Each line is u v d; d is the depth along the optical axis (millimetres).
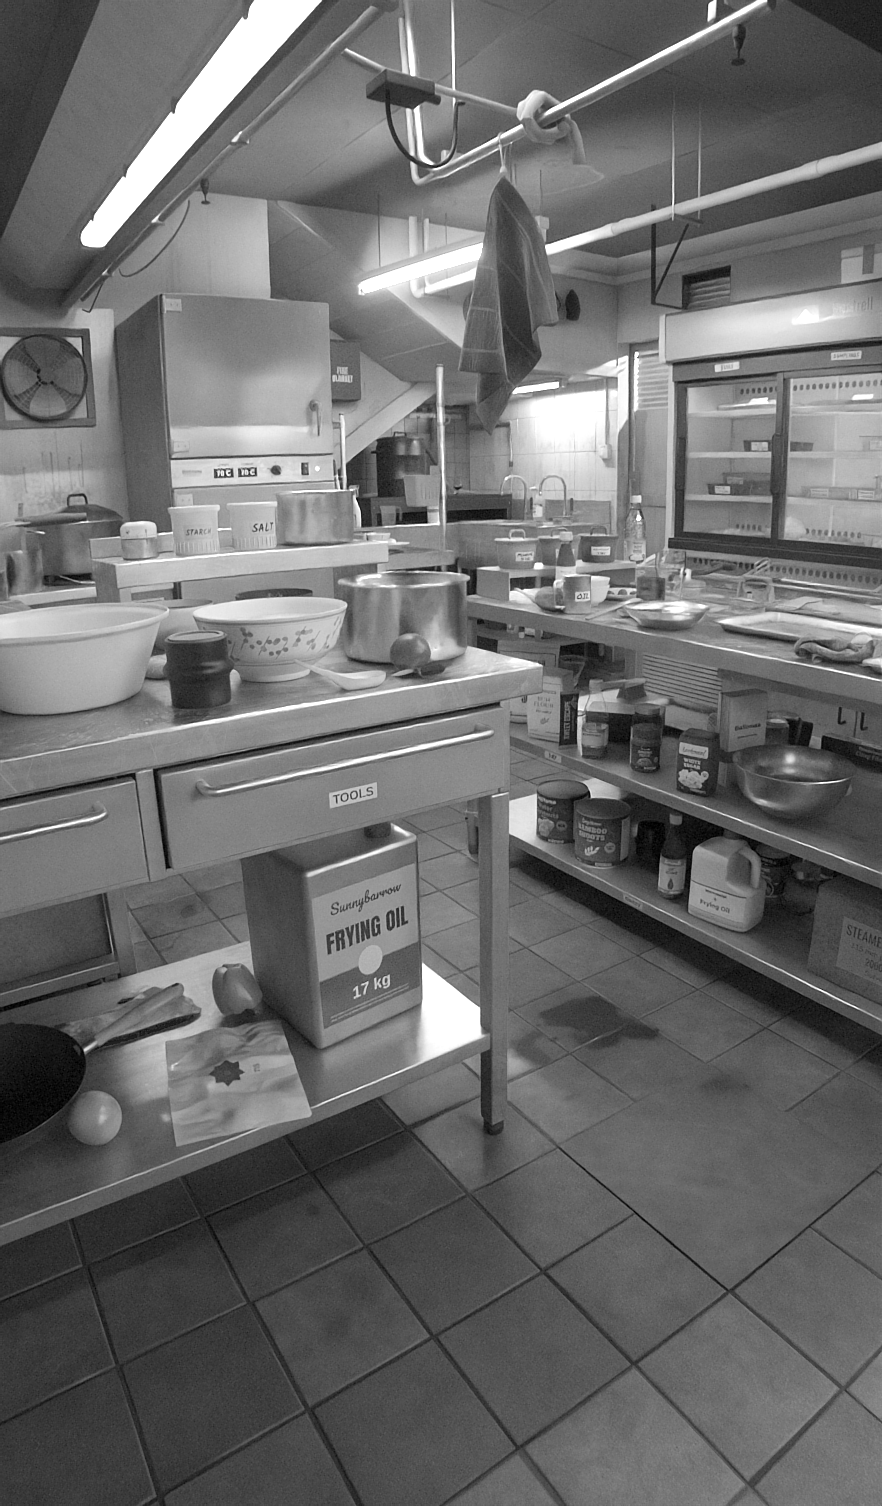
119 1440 1023
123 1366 1123
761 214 4028
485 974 1497
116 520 3261
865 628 1952
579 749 2412
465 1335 1181
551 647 2591
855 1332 1149
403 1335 1182
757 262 4214
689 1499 950
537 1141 1577
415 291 4225
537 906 2491
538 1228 1374
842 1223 1344
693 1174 1475
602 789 3004
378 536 4077
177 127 1765
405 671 1252
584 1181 1474
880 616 2083
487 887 1441
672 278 4688
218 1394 1088
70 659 1051
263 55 1465
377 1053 1468
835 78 2572
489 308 1991
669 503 4352
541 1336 1176
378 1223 1390
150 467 3389
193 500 3238
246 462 3330
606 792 2974
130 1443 1020
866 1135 1539
